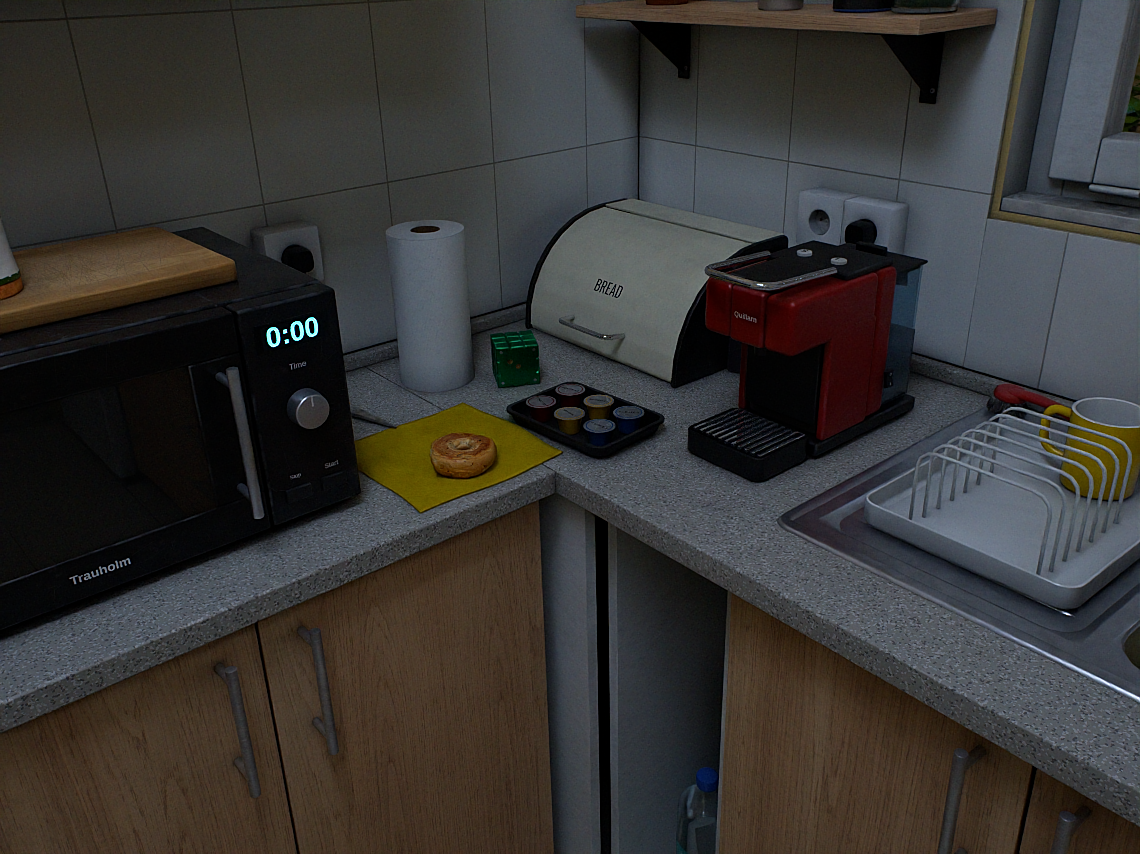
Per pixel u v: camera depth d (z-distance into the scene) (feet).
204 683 3.492
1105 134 4.265
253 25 4.421
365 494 4.037
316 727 3.829
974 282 4.685
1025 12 4.203
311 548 3.687
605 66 5.732
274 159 4.665
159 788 3.512
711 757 5.407
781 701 3.708
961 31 4.395
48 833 3.299
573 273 5.424
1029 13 4.192
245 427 3.373
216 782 3.658
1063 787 2.893
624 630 4.558
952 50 4.448
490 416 4.643
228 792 3.707
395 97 4.957
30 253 3.776
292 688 3.743
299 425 3.605
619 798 4.960
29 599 3.244
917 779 3.309
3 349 3.087
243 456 3.415
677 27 5.496
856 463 4.168
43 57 3.959
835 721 3.521
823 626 3.250
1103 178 4.285
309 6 4.551
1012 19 4.221
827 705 3.528
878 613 3.254
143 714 3.379
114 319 3.313
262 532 3.796
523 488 4.083
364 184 4.996
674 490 4.002
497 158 5.455
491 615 4.303
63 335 3.187
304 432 3.691
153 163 4.334
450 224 4.845
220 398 3.439
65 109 4.061
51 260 3.687
